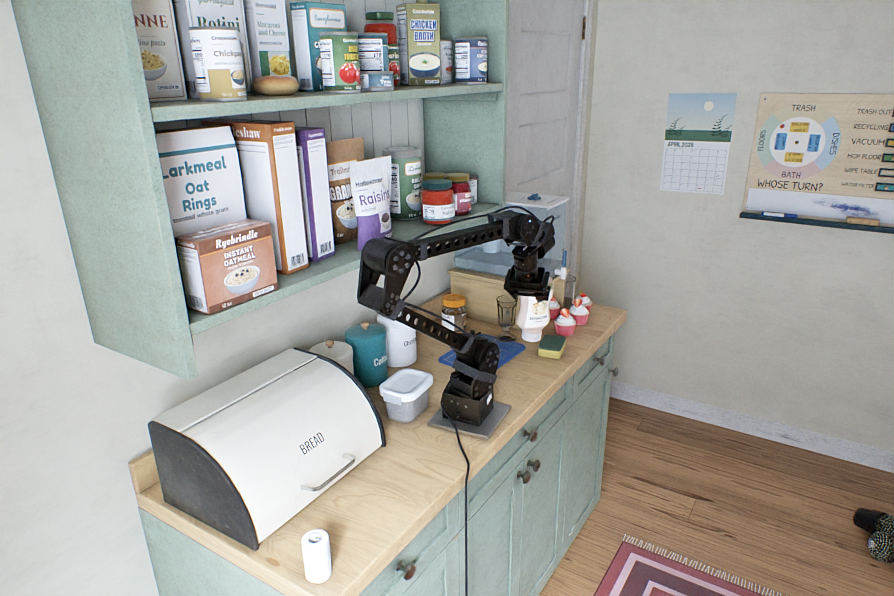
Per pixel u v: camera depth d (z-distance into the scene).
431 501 1.214
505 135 1.733
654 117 2.830
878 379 2.667
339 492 1.244
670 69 2.731
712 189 2.789
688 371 3.121
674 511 2.525
